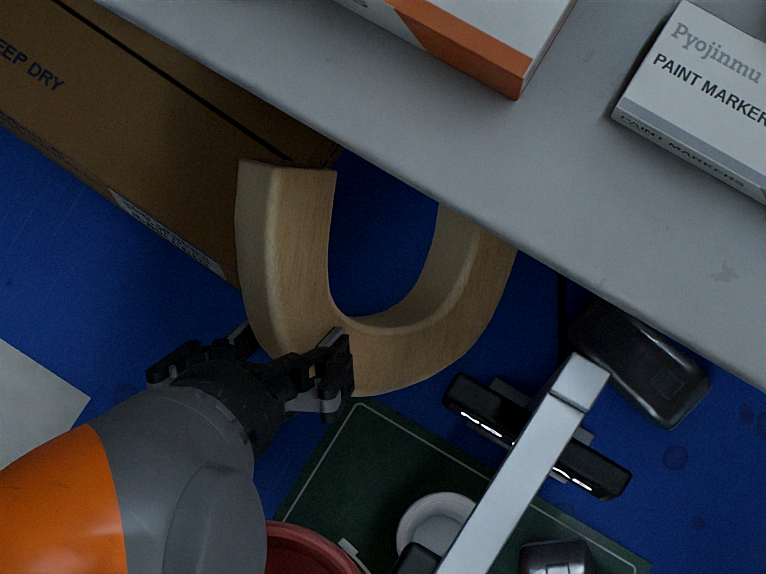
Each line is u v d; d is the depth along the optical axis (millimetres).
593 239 1345
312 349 1515
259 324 1548
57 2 1870
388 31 1361
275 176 1495
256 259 1523
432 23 1298
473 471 1964
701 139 1309
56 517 1268
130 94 1856
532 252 1352
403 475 1970
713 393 1949
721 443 1947
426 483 1968
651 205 1342
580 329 1933
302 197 1508
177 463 1294
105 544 1266
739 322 1335
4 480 1297
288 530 1779
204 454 1340
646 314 1342
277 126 1843
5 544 1273
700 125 1309
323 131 1369
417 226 1979
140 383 1999
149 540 1269
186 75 1852
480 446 1967
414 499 1969
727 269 1336
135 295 2002
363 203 1984
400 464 1971
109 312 2004
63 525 1266
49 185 2013
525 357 1966
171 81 1884
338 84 1363
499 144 1352
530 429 1493
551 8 1292
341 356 1497
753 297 1334
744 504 1943
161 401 1373
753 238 1335
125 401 1388
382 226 1982
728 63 1308
